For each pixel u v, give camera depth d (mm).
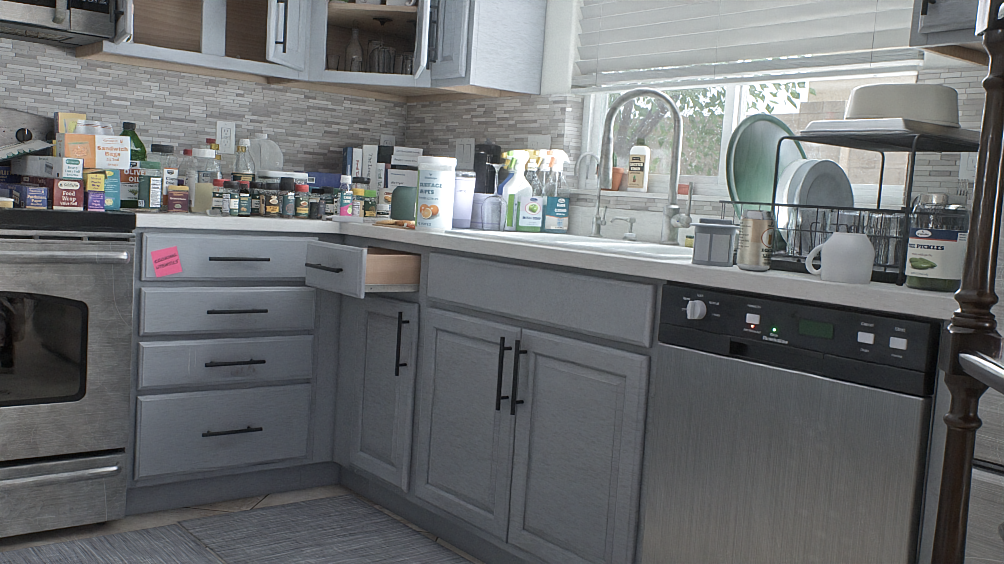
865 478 1727
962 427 932
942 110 1911
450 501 2712
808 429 1816
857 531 1740
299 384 3156
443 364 2737
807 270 1978
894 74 2382
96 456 2760
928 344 1635
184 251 2864
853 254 1759
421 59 2992
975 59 2145
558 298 2358
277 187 3043
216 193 2995
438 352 2756
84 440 2722
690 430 2036
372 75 3372
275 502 3154
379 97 3916
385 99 3934
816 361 1833
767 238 1932
